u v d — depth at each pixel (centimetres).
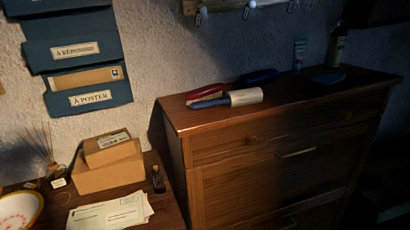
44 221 66.7
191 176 71.3
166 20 74.4
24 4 57.1
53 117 71.9
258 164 78.0
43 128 72.4
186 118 66.4
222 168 73.5
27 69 69.9
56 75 71.8
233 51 86.0
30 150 81.8
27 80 71.3
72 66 66.7
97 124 84.3
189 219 83.4
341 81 78.1
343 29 80.8
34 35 65.4
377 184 106.0
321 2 86.7
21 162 82.9
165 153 99.1
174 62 81.6
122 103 76.0
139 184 76.2
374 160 118.1
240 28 82.6
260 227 96.0
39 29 65.1
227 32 82.0
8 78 69.6
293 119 72.6
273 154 77.2
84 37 64.1
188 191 74.0
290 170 84.4
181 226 60.2
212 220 85.2
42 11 58.7
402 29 104.0
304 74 88.4
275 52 91.2
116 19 70.3
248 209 88.3
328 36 94.7
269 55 91.1
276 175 83.4
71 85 73.2
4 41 65.1
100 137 78.2
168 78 83.8
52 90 72.5
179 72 83.9
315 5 86.6
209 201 79.7
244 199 84.7
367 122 83.4
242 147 71.7
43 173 87.4
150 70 80.5
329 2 87.7
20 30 64.9
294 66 87.7
